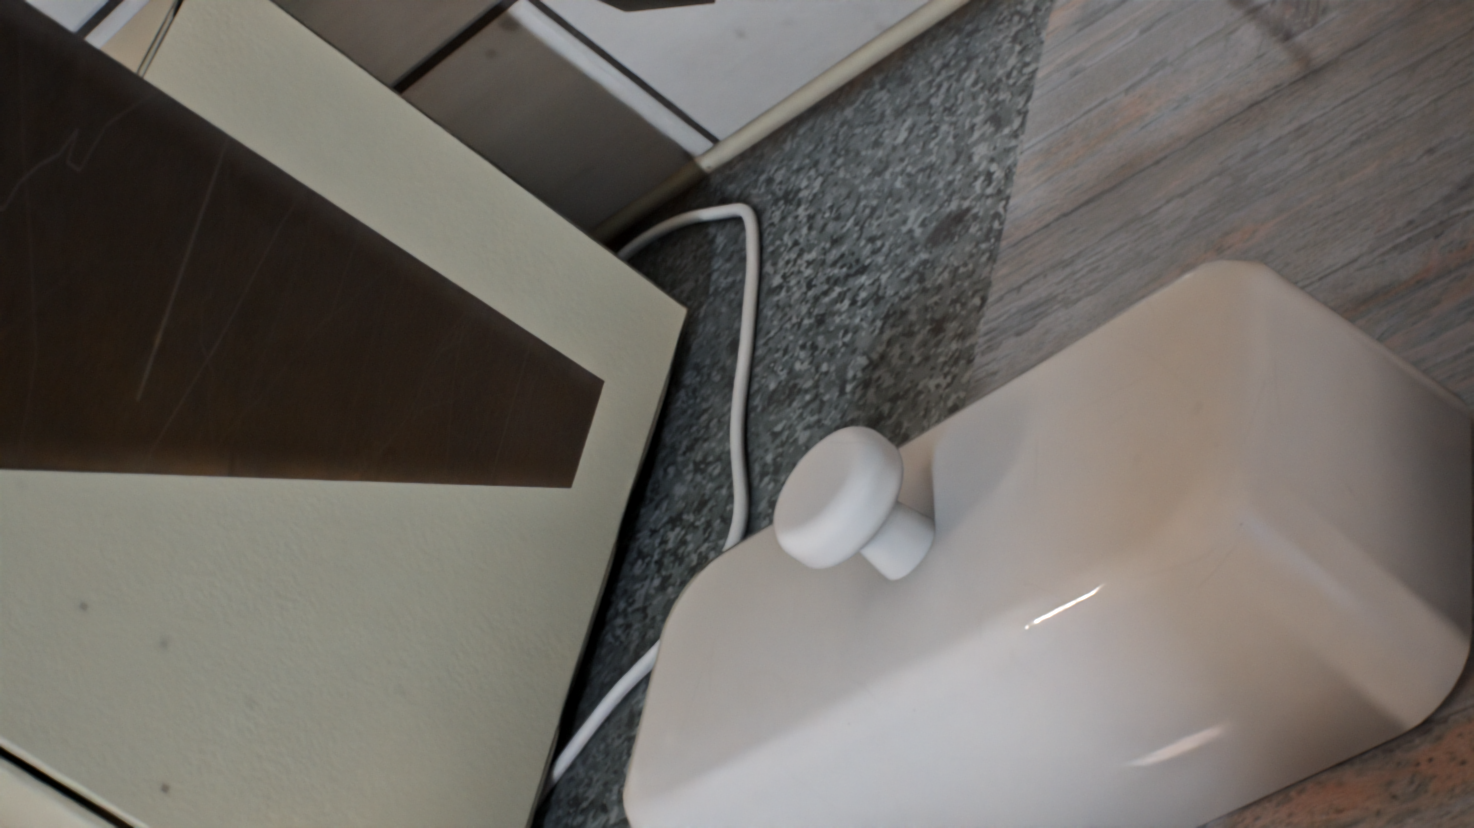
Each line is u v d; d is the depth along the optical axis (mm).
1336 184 560
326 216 119
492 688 669
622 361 740
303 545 649
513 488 698
